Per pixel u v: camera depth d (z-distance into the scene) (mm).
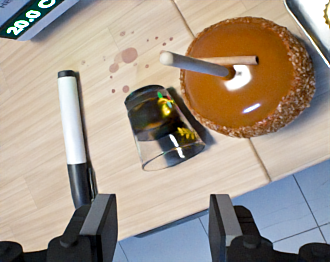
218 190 316
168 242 1351
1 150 429
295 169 288
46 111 394
